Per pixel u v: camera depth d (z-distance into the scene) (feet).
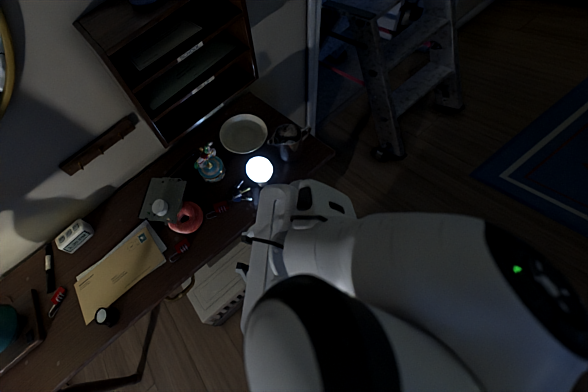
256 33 2.796
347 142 5.041
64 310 2.395
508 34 5.282
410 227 0.717
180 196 2.471
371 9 3.501
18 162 2.210
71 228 2.632
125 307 2.248
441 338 0.641
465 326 0.601
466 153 4.341
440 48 4.179
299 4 2.889
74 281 2.519
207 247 2.316
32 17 1.707
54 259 2.719
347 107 5.453
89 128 2.385
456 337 0.618
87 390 2.991
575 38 4.873
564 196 3.726
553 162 3.960
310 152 2.508
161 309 4.435
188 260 2.304
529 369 0.536
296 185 1.320
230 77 2.359
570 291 0.597
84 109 2.257
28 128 2.095
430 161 4.428
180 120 2.258
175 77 2.115
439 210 4.025
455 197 4.059
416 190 4.255
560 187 3.788
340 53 5.874
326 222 0.961
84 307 2.334
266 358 0.573
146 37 2.003
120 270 2.424
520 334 0.542
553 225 3.611
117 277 2.396
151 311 4.465
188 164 2.783
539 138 4.168
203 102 2.291
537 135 4.197
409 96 4.204
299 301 0.597
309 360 0.517
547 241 3.545
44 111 2.087
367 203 4.362
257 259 1.268
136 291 2.293
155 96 2.058
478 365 0.586
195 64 2.129
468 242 0.617
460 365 0.597
